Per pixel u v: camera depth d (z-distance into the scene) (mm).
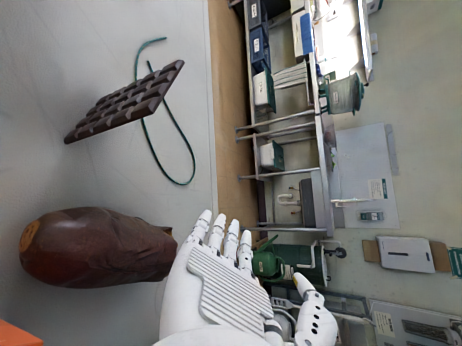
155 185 286
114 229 173
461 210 1843
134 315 238
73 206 195
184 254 150
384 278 2043
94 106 223
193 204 357
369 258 2063
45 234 138
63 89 199
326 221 1782
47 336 172
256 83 2317
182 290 115
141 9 299
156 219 281
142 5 302
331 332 132
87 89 219
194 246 163
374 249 2054
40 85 185
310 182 1924
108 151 231
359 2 2332
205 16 467
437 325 1845
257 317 124
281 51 2780
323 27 2542
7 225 158
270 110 2407
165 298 119
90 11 233
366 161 2194
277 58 2799
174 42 357
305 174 2489
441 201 1903
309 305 151
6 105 165
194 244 167
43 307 171
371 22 2303
